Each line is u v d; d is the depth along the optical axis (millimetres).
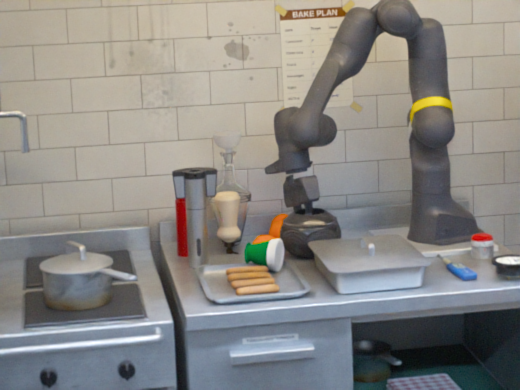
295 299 3413
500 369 3911
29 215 3930
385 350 4022
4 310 3432
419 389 3727
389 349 3989
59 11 3839
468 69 4108
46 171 3916
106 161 3945
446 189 3844
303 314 3366
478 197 4191
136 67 3911
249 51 3967
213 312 3328
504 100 4149
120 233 3948
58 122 3897
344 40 3749
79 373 3288
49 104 3882
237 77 3974
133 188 3975
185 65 3938
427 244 3839
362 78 4049
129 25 3885
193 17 3917
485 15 4087
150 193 3988
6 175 3896
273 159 4041
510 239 4238
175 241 4010
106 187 3959
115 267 3752
